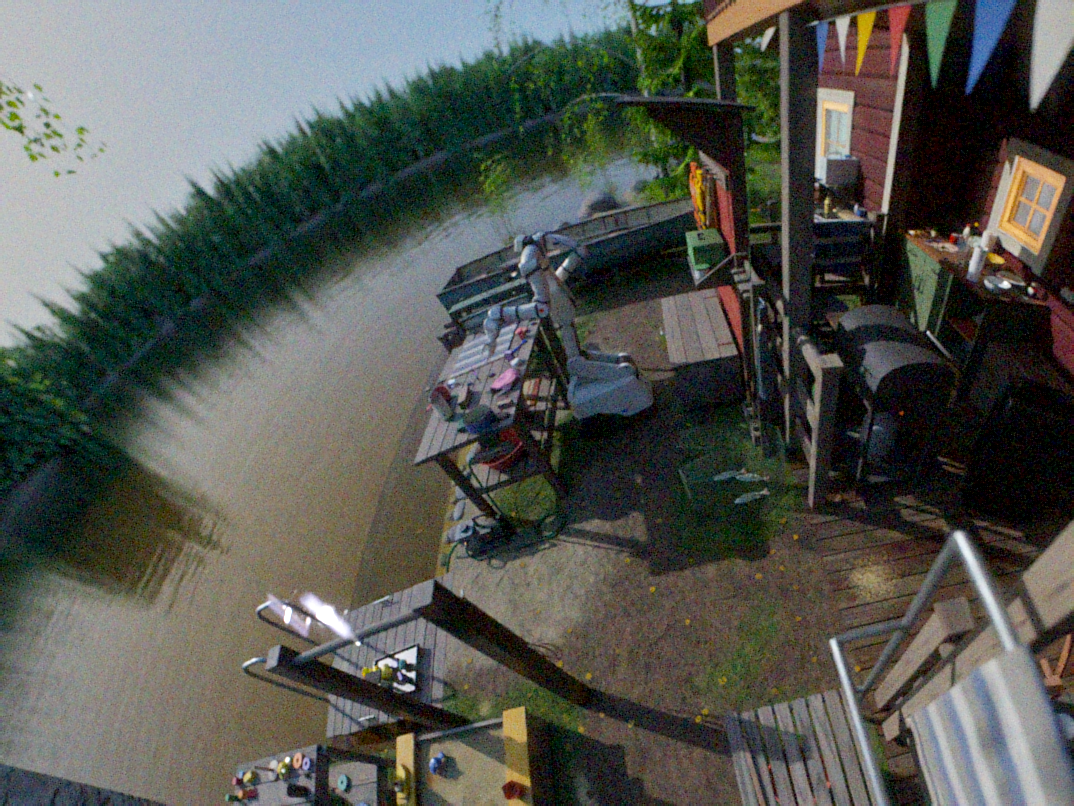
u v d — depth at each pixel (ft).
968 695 2.494
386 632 7.736
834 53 6.636
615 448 9.413
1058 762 1.789
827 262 9.812
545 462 7.801
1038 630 2.464
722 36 3.577
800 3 1.735
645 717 7.068
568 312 6.775
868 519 8.476
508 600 7.932
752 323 6.144
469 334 7.849
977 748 2.484
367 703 4.752
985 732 2.351
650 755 6.837
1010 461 7.010
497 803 5.837
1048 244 6.518
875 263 10.045
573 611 7.815
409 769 5.807
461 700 7.160
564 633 7.632
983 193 7.413
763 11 2.241
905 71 5.039
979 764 2.488
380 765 6.025
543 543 8.427
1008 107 5.158
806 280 5.426
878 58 5.449
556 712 7.099
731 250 6.430
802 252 4.963
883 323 6.164
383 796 5.954
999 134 5.881
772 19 2.348
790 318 6.044
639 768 6.757
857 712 3.227
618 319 11.947
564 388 9.484
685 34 8.778
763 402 7.689
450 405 6.570
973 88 5.309
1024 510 7.996
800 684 7.244
